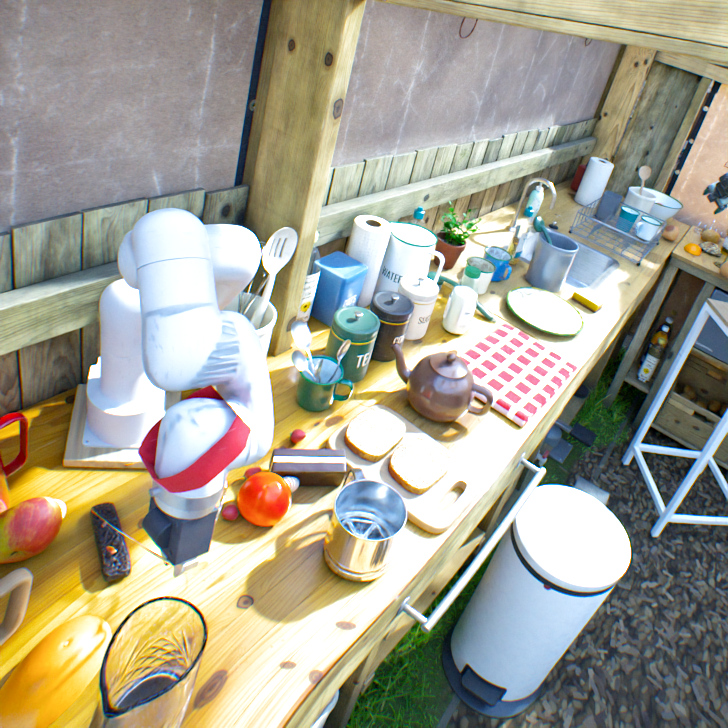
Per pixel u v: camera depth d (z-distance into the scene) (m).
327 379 1.195
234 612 0.743
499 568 1.435
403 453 1.063
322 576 0.838
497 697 1.453
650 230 2.549
